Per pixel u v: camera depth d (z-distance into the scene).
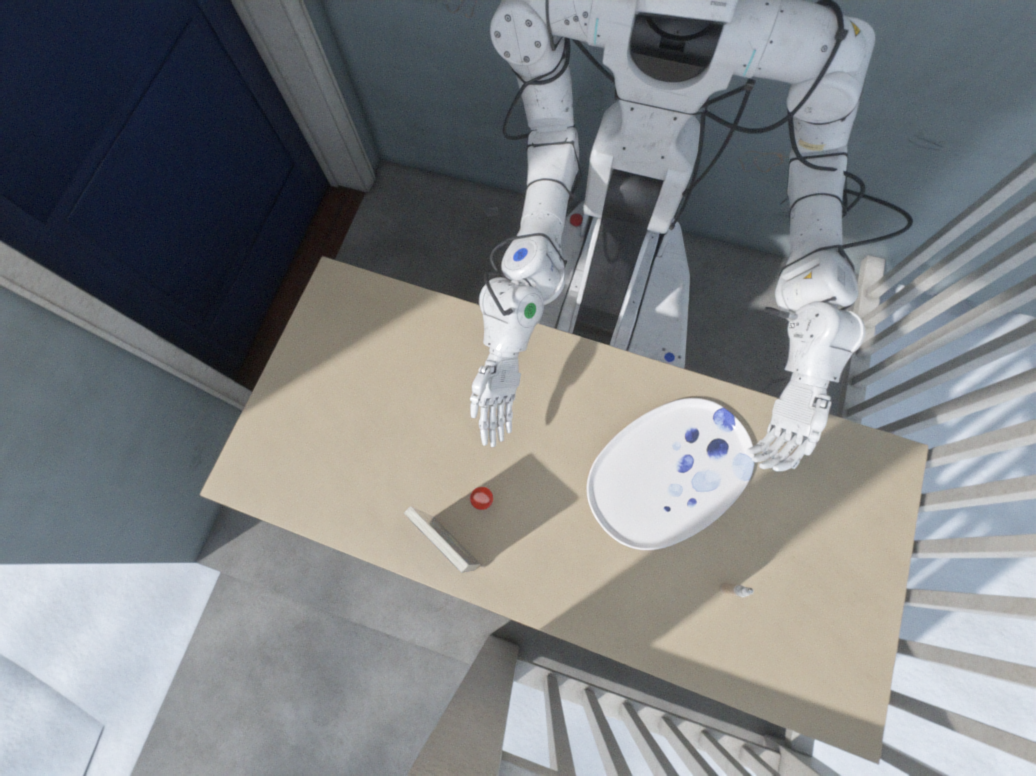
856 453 1.100
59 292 1.083
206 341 1.774
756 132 0.831
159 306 1.548
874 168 1.544
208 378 1.581
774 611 1.022
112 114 1.257
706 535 1.068
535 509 1.099
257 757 1.777
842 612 1.016
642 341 1.546
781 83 1.396
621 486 1.097
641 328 1.557
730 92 0.849
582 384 1.171
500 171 2.070
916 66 1.256
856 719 0.965
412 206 2.164
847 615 1.014
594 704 1.377
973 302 1.928
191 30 1.397
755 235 1.958
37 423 1.130
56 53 1.109
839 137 0.913
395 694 1.810
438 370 1.197
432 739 0.705
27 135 1.100
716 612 1.027
